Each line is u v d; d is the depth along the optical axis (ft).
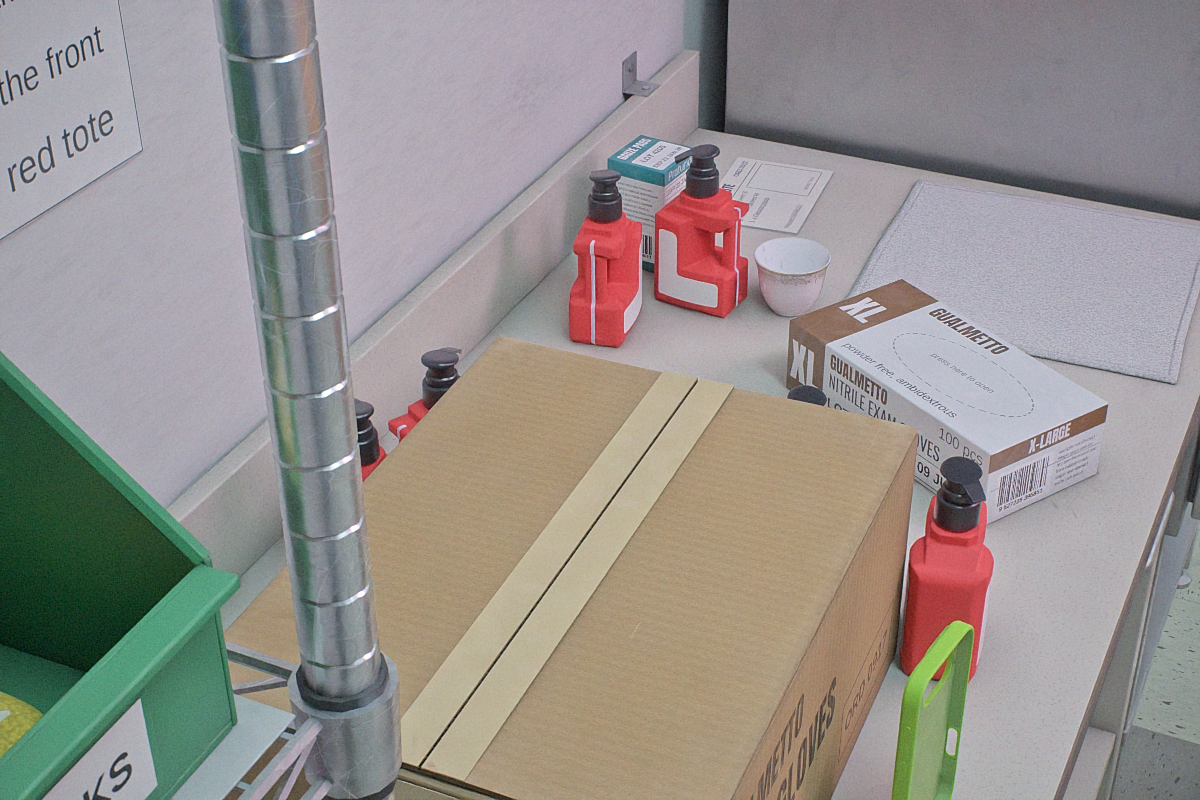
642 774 2.932
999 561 4.400
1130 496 4.619
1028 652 4.119
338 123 4.495
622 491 3.582
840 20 6.156
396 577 3.364
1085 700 3.983
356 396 4.692
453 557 3.412
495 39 5.157
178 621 1.672
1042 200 5.996
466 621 3.255
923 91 6.155
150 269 3.933
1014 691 4.010
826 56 6.247
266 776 1.812
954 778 3.678
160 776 1.732
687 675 3.130
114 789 1.661
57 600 1.877
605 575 3.364
